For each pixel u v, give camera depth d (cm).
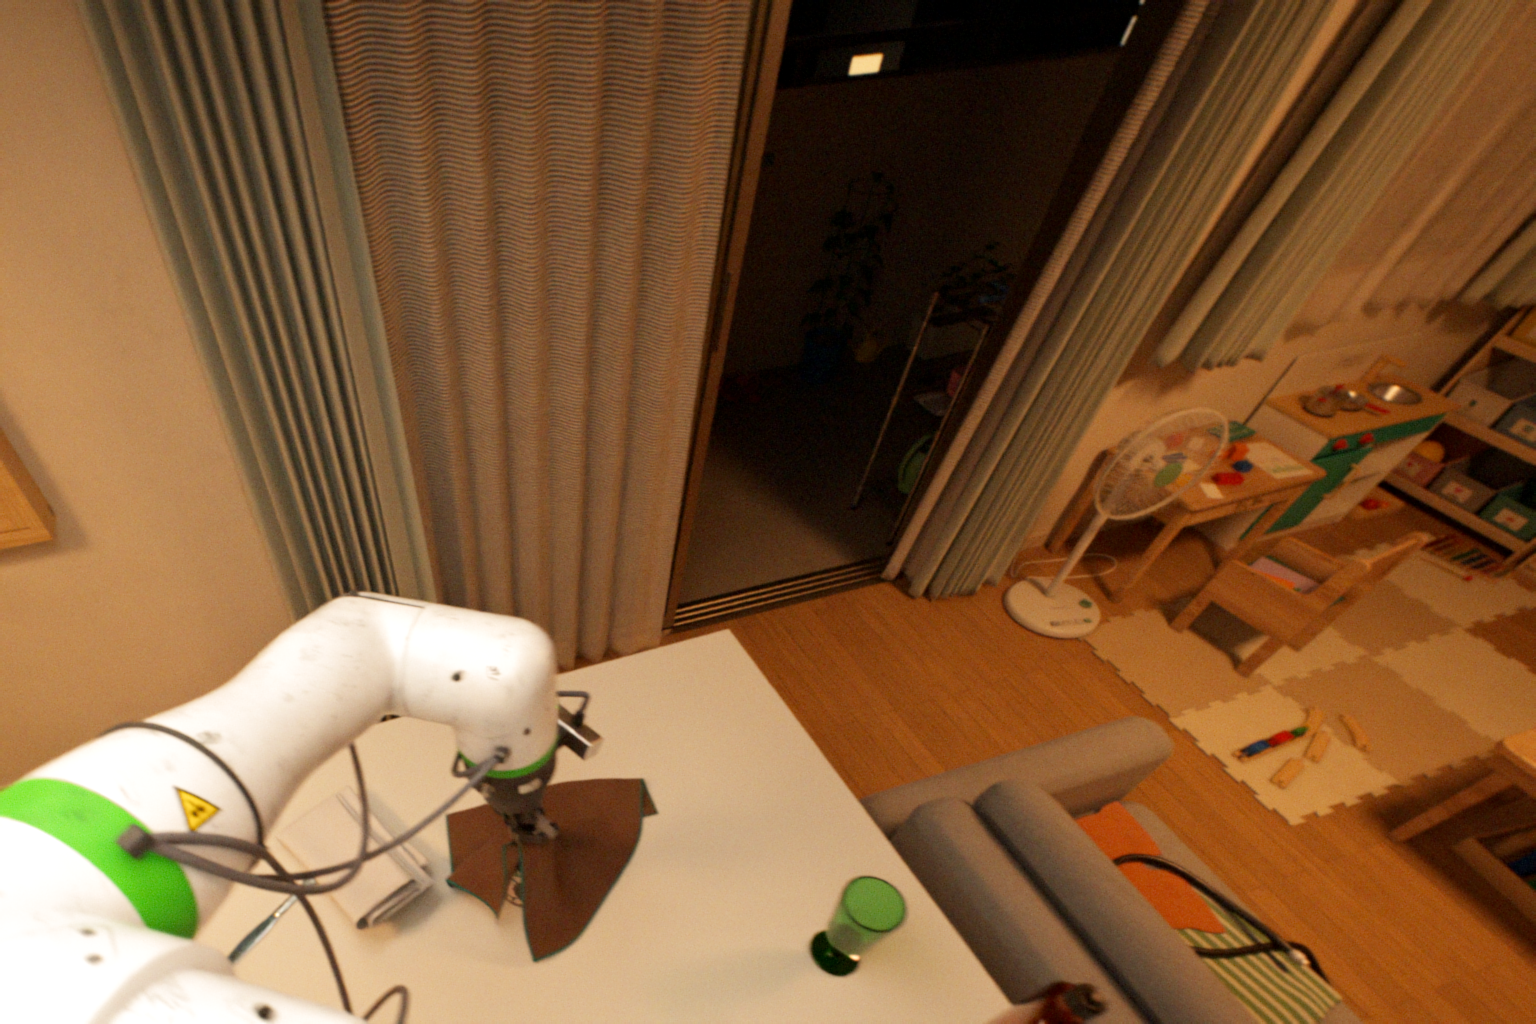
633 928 98.0
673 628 266.1
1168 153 165.1
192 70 106.2
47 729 211.1
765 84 146.4
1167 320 219.6
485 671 57.7
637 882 102.1
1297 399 261.9
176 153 117.1
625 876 102.7
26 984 25.3
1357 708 237.6
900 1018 90.3
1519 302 241.0
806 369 372.3
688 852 104.8
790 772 112.9
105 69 104.4
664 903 100.1
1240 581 237.9
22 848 31.4
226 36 105.1
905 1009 90.9
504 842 93.7
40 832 32.3
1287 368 256.8
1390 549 215.0
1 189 122.1
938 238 357.1
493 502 190.8
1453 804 194.2
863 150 315.6
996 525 247.6
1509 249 232.1
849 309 341.7
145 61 108.1
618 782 110.7
